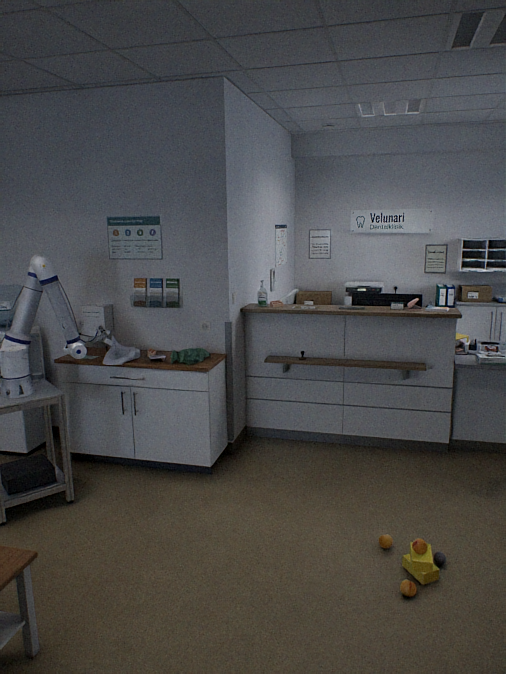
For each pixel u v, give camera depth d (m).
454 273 5.900
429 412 4.000
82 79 3.544
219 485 3.598
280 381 4.249
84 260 4.052
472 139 5.383
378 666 2.110
